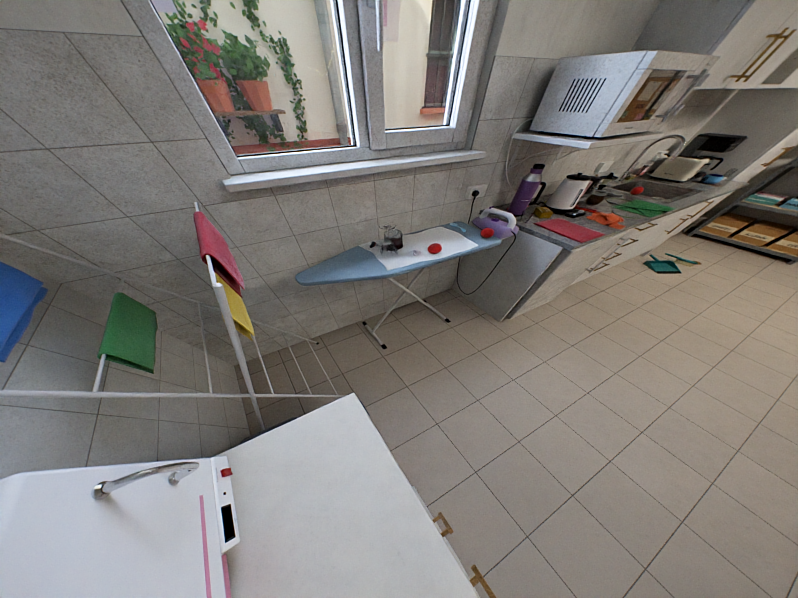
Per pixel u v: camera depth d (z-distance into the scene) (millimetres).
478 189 1216
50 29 423
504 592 836
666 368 1499
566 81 860
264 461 458
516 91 914
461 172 1109
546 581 854
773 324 1771
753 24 834
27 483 200
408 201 1103
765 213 2529
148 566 241
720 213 2544
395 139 870
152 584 236
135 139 572
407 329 1751
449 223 1304
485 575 866
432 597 334
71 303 729
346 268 981
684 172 1717
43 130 503
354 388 1408
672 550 910
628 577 860
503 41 760
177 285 917
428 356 1574
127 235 717
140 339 636
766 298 1989
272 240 947
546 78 928
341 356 1577
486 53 800
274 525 390
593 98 827
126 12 442
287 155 773
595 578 859
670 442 1187
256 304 1186
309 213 927
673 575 863
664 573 867
